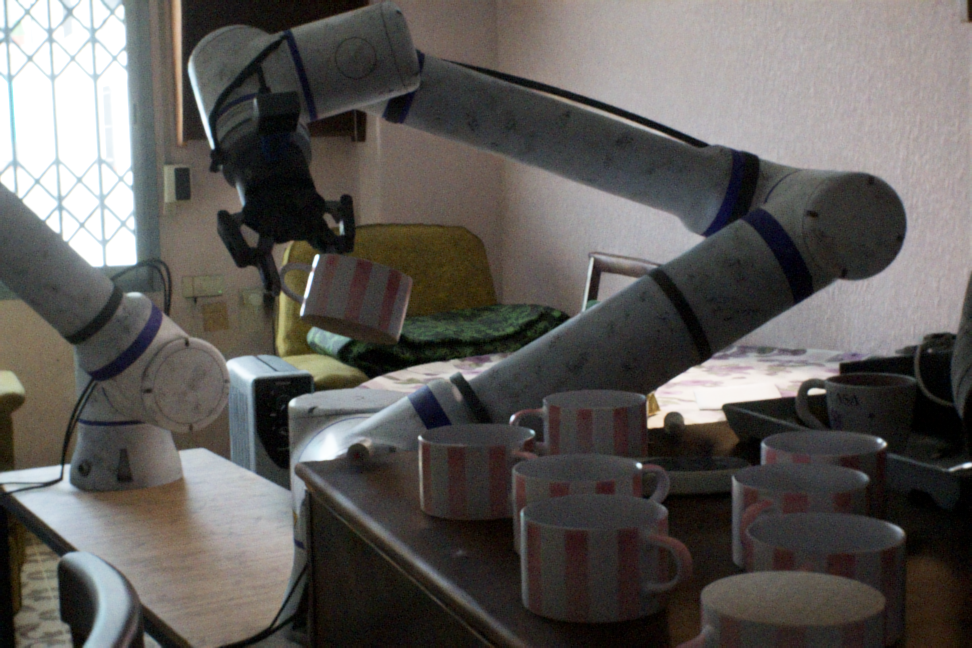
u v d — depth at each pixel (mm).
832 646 772
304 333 4562
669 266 1727
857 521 982
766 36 3564
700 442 1520
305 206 1526
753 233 1714
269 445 3923
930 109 3014
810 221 1685
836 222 1689
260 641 1869
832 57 3318
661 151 1829
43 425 5005
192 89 5050
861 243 1696
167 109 5006
